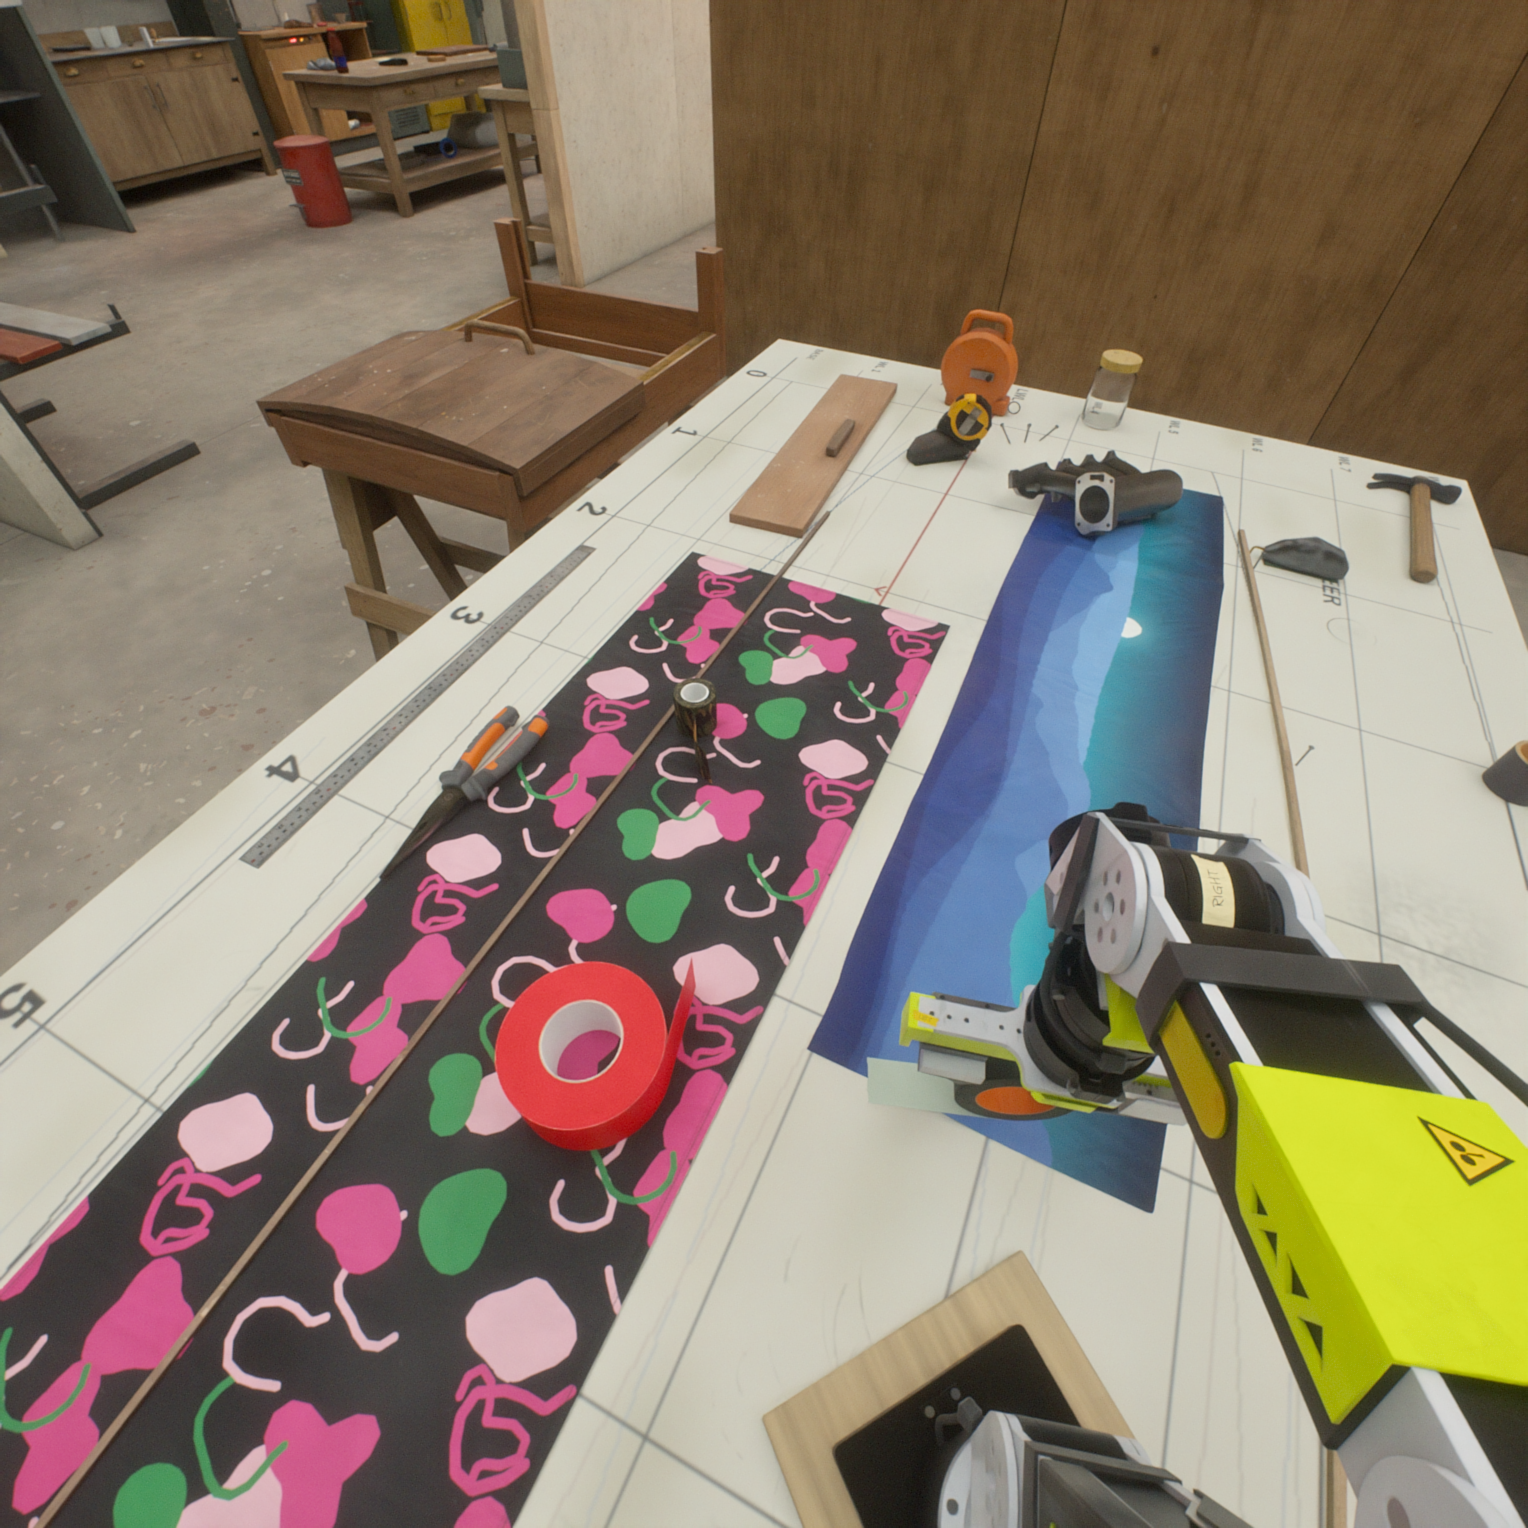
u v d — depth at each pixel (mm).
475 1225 520
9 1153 545
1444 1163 174
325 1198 529
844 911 693
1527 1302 144
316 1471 433
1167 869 282
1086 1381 462
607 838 740
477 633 951
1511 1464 122
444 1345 475
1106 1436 339
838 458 1235
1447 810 782
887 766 811
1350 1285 146
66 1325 476
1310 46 1966
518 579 1028
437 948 659
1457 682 918
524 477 1373
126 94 5128
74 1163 542
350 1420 449
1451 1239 156
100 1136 555
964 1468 375
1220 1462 443
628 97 4045
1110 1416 450
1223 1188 197
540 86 3530
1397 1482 128
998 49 2252
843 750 822
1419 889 716
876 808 773
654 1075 532
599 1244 514
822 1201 536
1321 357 2439
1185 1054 225
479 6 5709
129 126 5211
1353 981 230
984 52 2271
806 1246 517
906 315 2916
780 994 639
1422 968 661
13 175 4966
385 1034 608
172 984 636
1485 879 725
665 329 1929
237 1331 477
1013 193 2494
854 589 1023
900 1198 538
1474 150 1965
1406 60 1906
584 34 3617
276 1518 419
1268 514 1177
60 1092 575
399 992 632
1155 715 866
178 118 5455
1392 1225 158
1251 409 2632
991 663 921
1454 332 2245
